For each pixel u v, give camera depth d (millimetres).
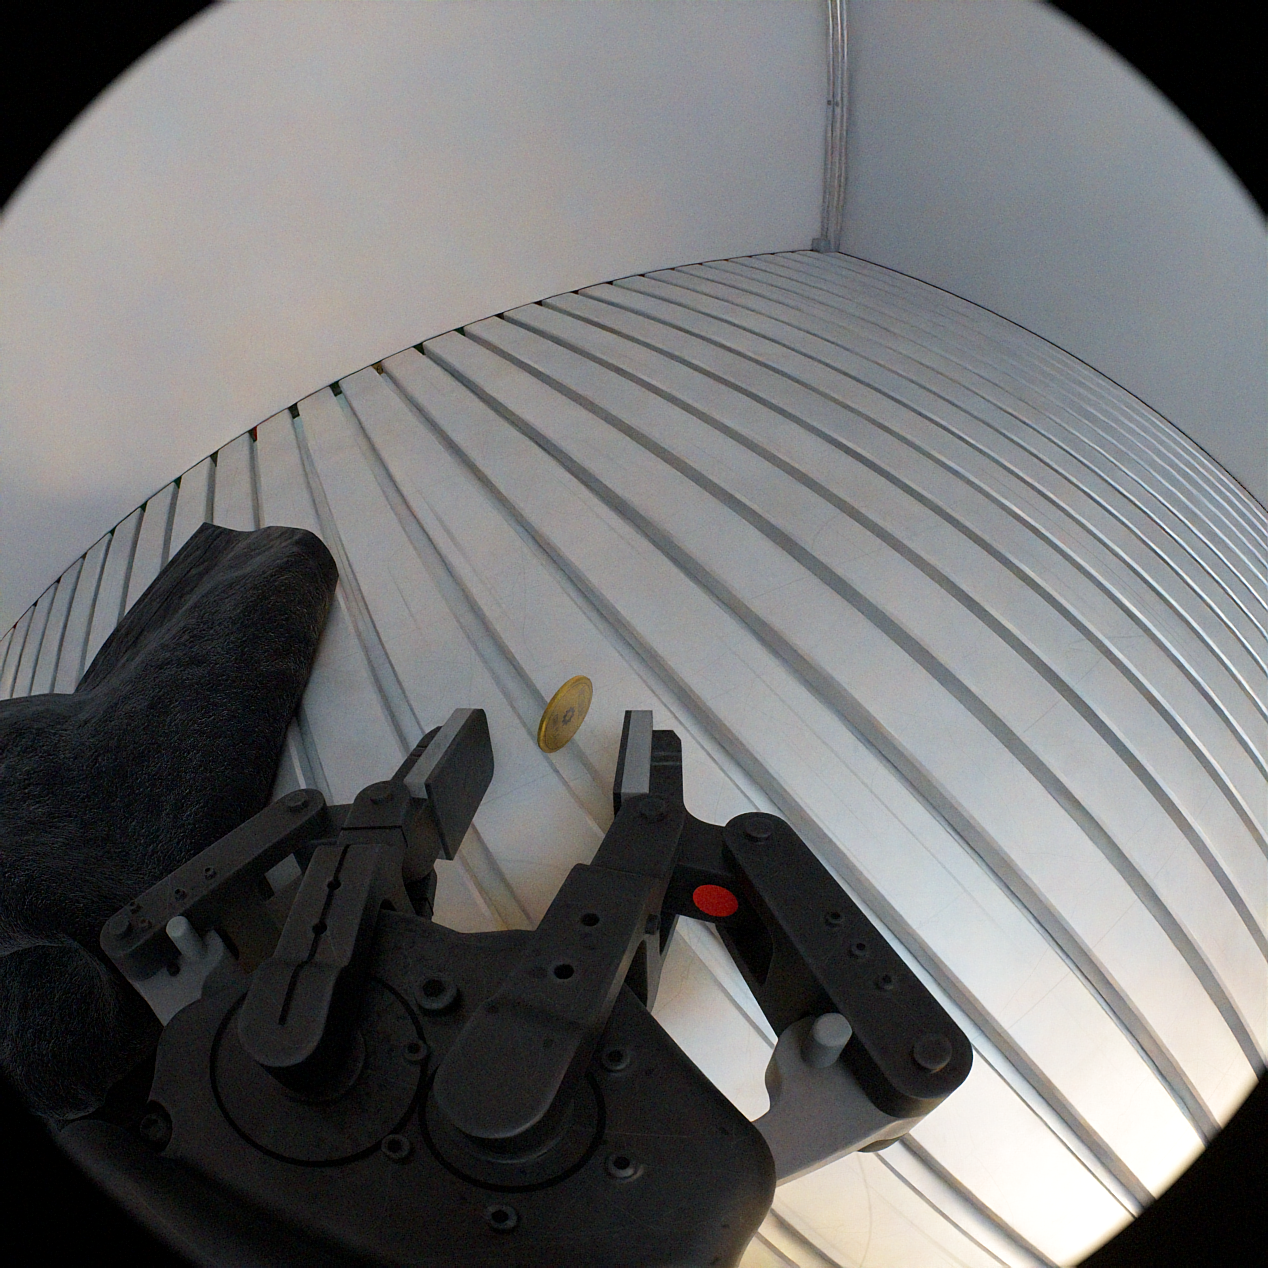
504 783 153
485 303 392
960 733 150
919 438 250
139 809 113
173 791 120
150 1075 66
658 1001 114
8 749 87
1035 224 305
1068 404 291
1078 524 213
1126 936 98
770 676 169
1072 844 121
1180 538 201
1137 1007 82
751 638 179
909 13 195
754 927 85
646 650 182
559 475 241
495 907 142
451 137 260
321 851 72
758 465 237
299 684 170
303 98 169
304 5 99
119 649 196
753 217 462
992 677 161
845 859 133
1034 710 151
